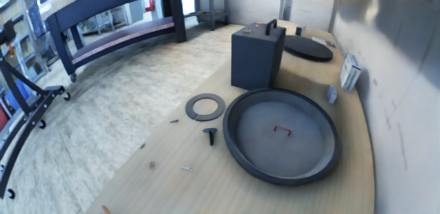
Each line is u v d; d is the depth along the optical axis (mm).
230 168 340
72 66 948
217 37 1518
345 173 303
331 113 455
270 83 499
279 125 423
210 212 269
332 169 317
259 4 1624
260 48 418
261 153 361
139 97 825
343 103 492
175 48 1338
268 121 434
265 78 475
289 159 345
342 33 989
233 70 513
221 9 1886
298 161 339
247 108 471
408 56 214
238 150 359
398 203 158
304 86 564
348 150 349
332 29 1380
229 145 339
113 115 724
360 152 339
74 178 444
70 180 433
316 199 271
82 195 401
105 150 565
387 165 259
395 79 291
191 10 2991
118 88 910
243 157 345
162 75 987
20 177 328
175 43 1446
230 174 329
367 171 293
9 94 451
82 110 764
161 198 286
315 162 332
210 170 337
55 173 435
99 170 493
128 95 846
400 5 199
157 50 1342
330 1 1179
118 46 1147
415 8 126
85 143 584
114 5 894
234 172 332
